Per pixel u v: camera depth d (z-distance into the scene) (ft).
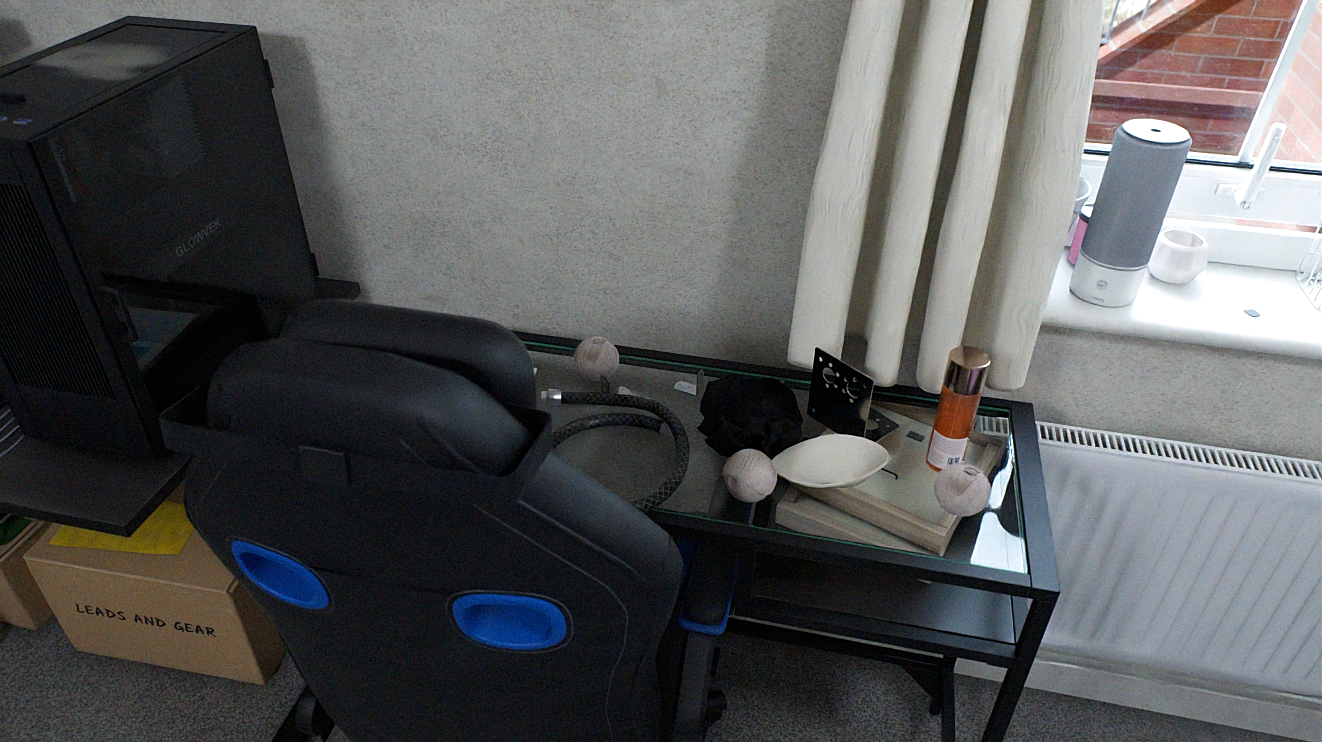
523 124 4.570
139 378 3.795
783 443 4.034
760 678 6.021
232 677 5.959
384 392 2.296
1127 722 5.781
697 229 4.683
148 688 5.929
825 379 4.131
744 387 4.415
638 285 4.958
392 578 2.807
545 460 2.607
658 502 3.796
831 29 3.981
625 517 2.777
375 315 2.704
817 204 3.838
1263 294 4.503
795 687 5.968
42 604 6.275
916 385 4.918
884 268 3.892
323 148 4.917
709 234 4.684
